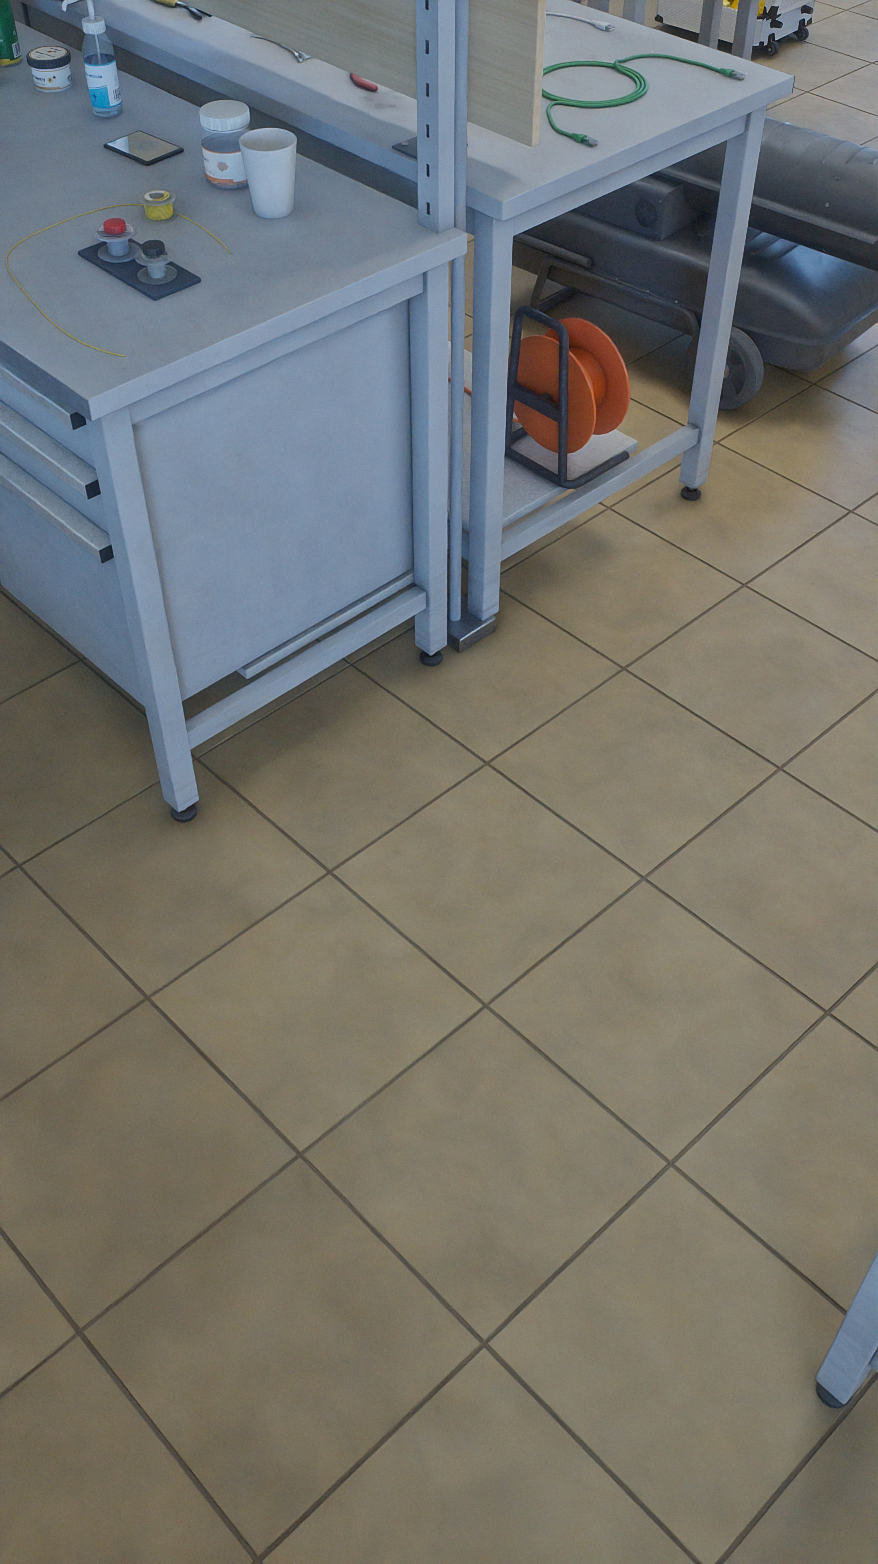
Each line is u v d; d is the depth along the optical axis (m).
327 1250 1.707
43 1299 1.666
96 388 1.623
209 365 1.703
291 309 1.749
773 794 2.224
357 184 1.995
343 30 2.087
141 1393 1.591
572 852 2.143
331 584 2.192
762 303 2.848
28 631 2.502
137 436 1.773
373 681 2.412
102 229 1.821
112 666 2.096
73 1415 1.575
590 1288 1.674
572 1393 1.590
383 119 2.102
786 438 2.917
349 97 2.160
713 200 2.894
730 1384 1.596
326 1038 1.915
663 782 2.243
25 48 2.360
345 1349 1.625
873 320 3.006
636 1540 1.485
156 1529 1.494
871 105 4.114
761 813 2.196
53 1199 1.754
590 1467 1.536
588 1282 1.679
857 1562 1.470
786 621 2.514
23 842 2.160
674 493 2.784
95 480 1.778
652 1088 1.860
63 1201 1.752
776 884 2.098
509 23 1.853
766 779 2.250
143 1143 1.807
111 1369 1.611
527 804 2.211
